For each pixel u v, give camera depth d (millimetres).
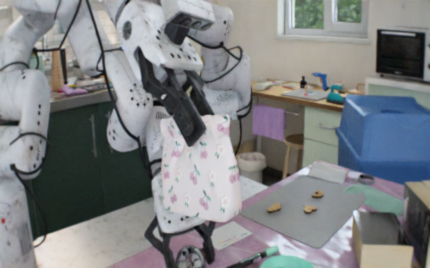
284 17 3160
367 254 622
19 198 749
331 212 892
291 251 750
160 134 738
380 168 1414
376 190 992
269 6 3144
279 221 869
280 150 3290
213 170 425
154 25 444
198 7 445
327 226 830
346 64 2643
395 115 1384
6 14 3251
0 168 696
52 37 3741
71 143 1629
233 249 770
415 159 1371
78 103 1599
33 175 714
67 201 1647
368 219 731
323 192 1005
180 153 470
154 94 422
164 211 684
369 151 1405
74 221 1685
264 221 874
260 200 982
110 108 1754
